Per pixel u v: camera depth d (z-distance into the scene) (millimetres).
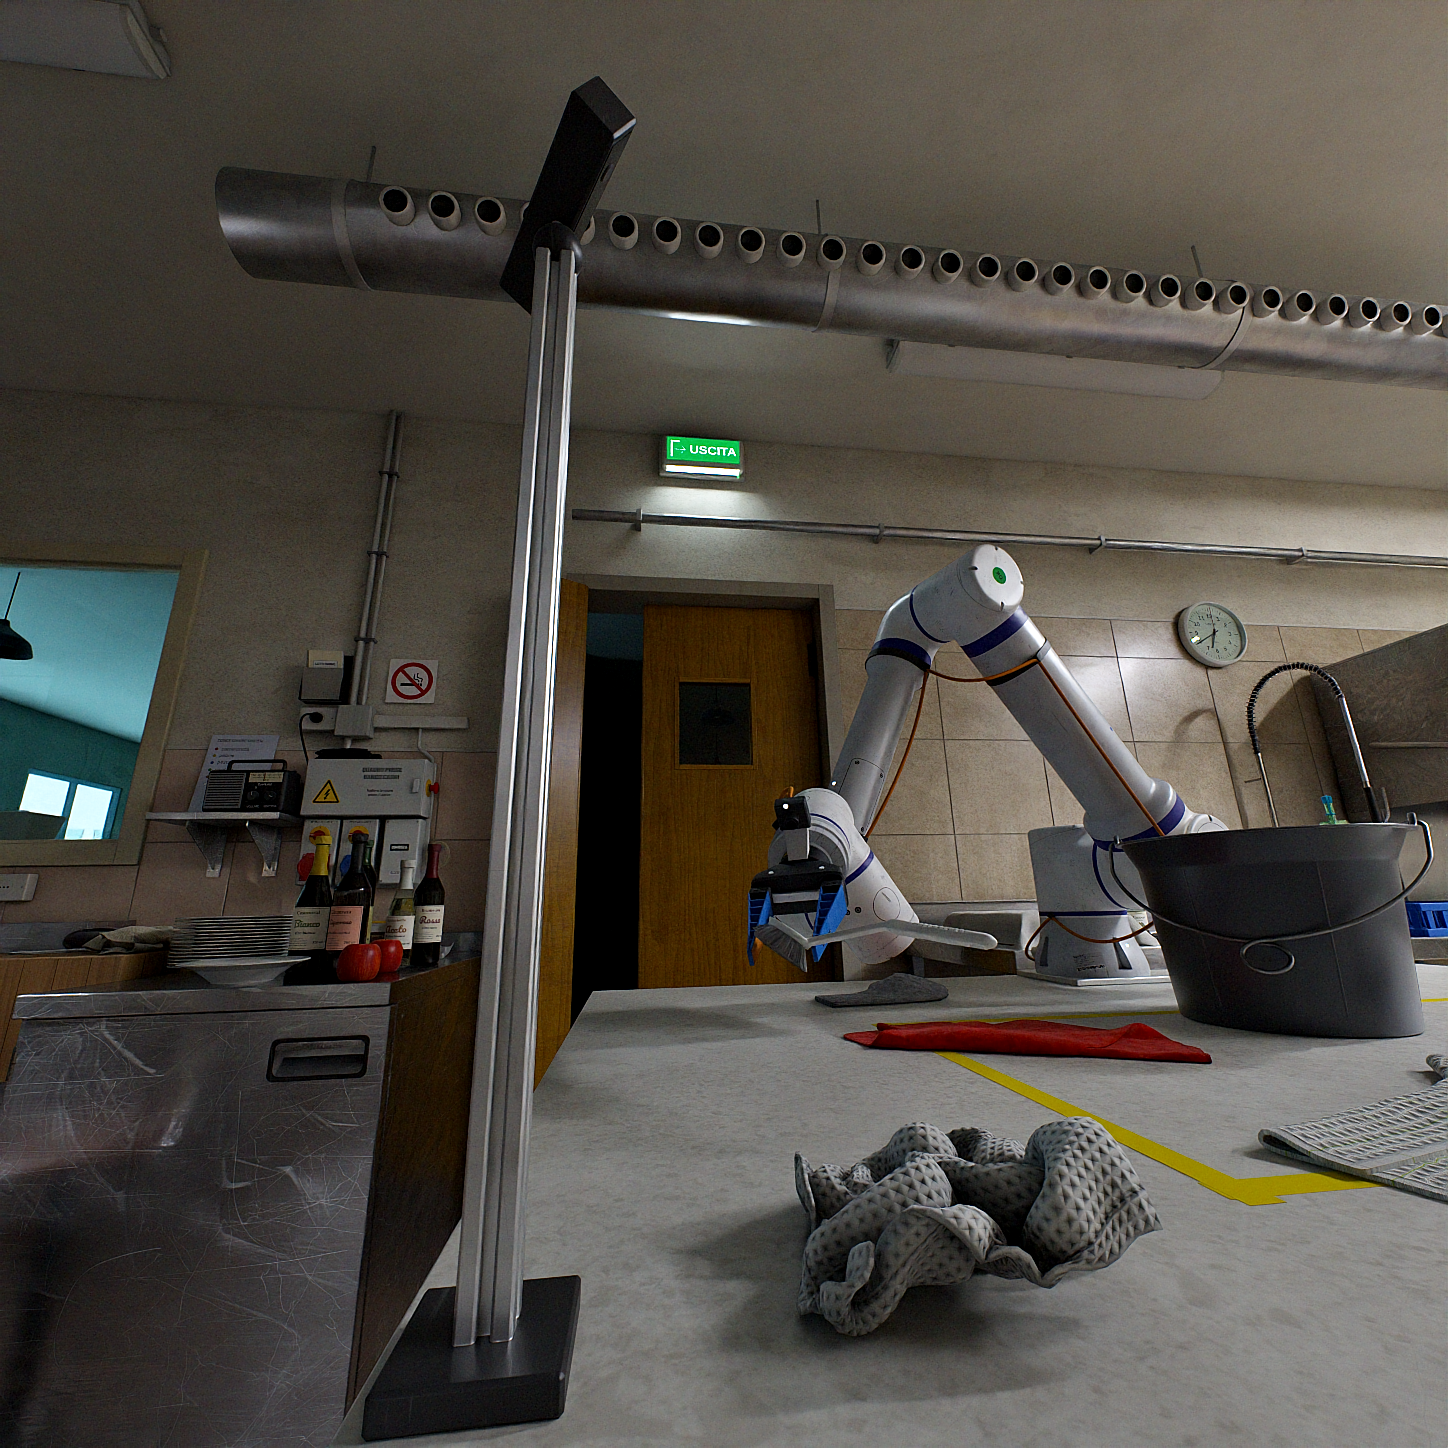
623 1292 270
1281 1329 238
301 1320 1081
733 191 1836
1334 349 1906
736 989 1236
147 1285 1068
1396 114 1688
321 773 2122
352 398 2544
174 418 2511
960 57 1555
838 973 2303
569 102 318
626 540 2617
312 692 2248
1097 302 1776
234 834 2133
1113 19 1494
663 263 1631
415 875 2107
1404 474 3147
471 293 1673
